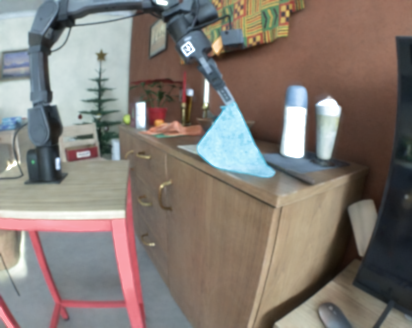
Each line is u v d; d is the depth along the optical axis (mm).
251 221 415
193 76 1469
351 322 354
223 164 505
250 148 504
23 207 336
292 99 572
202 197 572
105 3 404
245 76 1034
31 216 330
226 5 951
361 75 555
